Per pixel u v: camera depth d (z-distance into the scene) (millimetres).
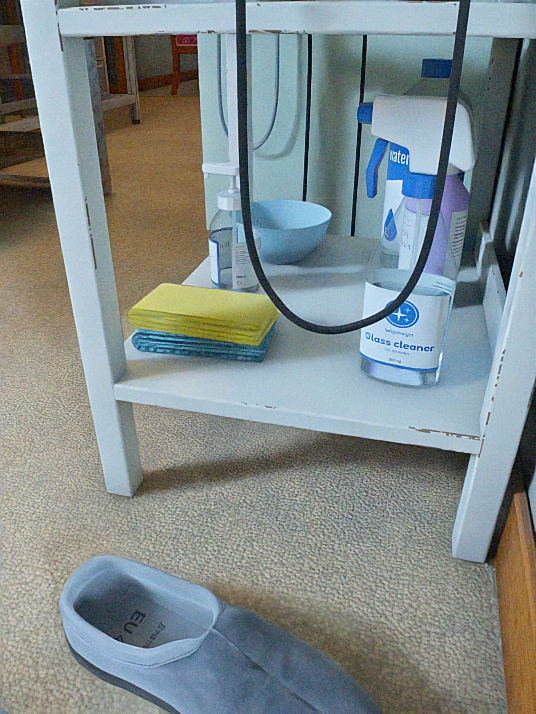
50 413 725
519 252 391
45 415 721
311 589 497
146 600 468
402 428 469
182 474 627
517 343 408
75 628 409
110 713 403
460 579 504
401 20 330
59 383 786
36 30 384
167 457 651
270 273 757
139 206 1554
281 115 901
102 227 470
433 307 473
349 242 864
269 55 862
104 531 555
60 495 598
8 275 1129
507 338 409
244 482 616
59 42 385
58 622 468
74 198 441
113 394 530
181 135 2574
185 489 606
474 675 427
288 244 736
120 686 417
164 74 4834
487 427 448
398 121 428
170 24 362
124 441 560
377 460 646
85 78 417
